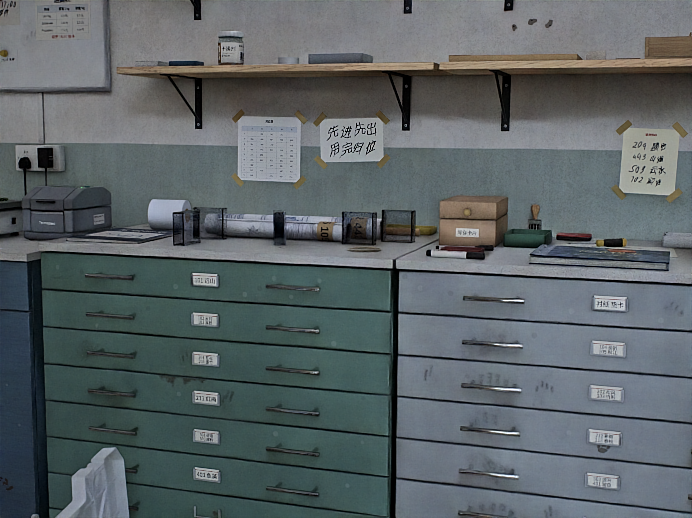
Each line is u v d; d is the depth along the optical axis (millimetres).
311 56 2713
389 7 2859
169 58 3098
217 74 2866
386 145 2912
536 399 2192
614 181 2722
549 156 2768
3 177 3344
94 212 2986
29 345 2668
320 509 2391
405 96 2868
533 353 2182
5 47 3266
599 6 2678
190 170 3122
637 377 2117
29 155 3262
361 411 2326
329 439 2361
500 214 2578
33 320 2678
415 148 2886
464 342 2183
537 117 2766
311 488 2391
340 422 2346
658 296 2084
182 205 2848
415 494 2309
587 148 2734
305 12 2940
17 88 3266
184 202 2861
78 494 1808
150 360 2489
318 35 2937
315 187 2997
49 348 2579
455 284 2218
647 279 2083
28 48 3239
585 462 2175
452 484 2286
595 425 2158
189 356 2452
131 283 2479
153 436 2513
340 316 2314
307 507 2402
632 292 2099
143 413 2514
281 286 2305
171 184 3149
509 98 2776
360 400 2324
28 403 2692
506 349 2200
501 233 2618
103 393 2493
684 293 2066
